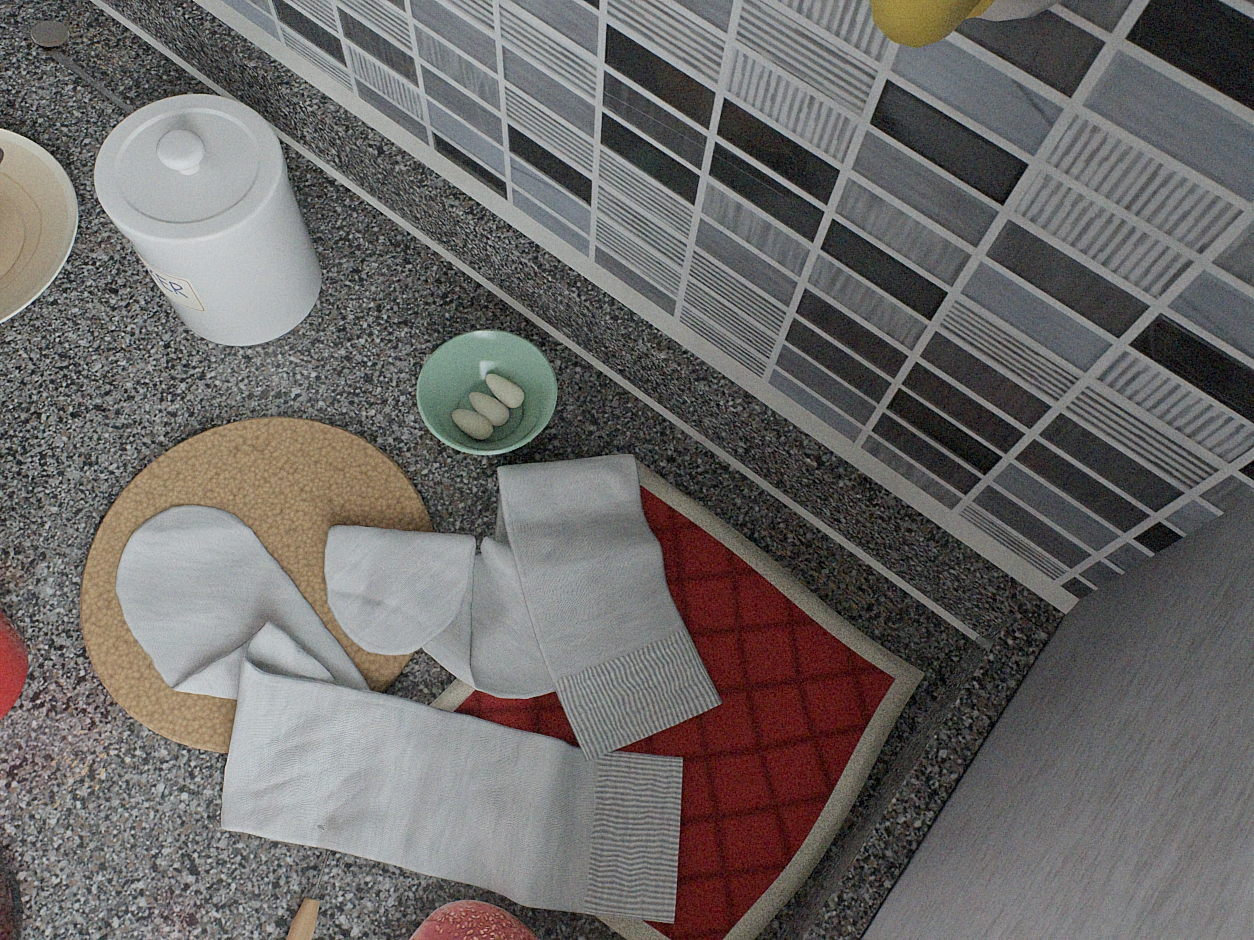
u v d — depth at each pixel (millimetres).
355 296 624
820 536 578
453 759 510
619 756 521
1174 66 282
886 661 544
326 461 574
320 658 528
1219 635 322
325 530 559
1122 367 375
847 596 566
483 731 517
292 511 562
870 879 461
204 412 591
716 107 412
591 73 447
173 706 521
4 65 677
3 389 591
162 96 674
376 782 506
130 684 524
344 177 653
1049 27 297
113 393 593
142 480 565
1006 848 364
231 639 532
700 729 530
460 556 546
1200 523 411
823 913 455
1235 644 306
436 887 502
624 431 597
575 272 574
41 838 503
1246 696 277
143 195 518
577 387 607
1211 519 405
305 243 584
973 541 521
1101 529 455
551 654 534
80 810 508
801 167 406
